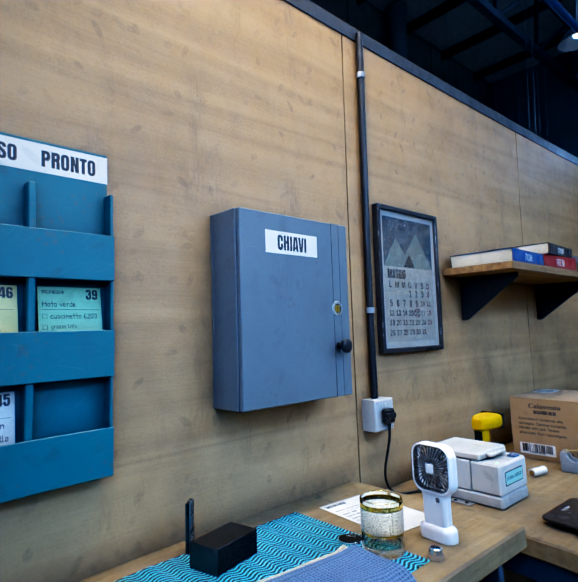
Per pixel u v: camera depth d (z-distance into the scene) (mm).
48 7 919
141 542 947
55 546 849
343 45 1490
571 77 9052
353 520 1066
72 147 921
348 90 1489
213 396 1075
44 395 850
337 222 1406
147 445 969
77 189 916
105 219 940
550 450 1685
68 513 865
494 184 2103
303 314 1138
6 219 834
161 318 1010
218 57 1168
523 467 1343
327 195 1387
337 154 1431
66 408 871
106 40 985
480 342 1907
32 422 812
